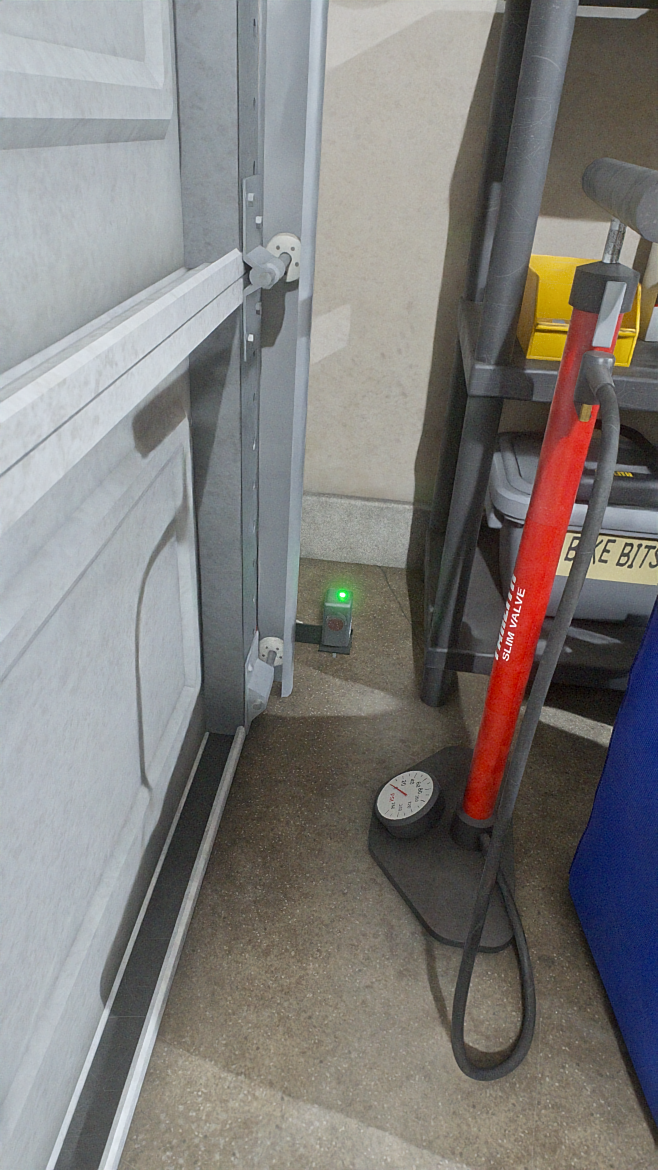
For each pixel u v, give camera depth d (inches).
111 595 20.94
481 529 47.89
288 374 30.89
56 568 16.54
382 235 40.75
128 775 24.29
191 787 32.86
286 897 29.07
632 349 29.52
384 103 37.50
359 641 43.53
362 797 33.55
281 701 38.73
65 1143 21.41
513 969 27.07
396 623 45.28
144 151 19.84
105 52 16.75
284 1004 25.58
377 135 38.28
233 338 25.46
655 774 21.94
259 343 28.07
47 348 15.65
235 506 28.94
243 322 25.33
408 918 28.58
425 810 29.87
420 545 49.84
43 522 16.31
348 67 36.89
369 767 35.12
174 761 30.23
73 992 20.44
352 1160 21.85
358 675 40.87
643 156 37.38
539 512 22.76
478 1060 24.37
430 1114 22.97
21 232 14.10
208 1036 24.56
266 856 30.62
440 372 44.33
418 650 43.09
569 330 20.25
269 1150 21.96
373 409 46.04
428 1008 25.72
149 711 25.88
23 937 17.57
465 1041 24.85
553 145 37.59
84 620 19.18
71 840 19.94
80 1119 21.93
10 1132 17.35
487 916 28.22
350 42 36.34
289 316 29.63
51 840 18.60
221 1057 24.04
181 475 25.85
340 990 26.09
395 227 40.46
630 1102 23.55
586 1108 23.34
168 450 23.73
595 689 40.91
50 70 13.97
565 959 27.50
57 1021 19.52
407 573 50.35
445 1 35.06
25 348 14.72
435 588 41.53
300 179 27.00
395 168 38.97
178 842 30.37
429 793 30.40
